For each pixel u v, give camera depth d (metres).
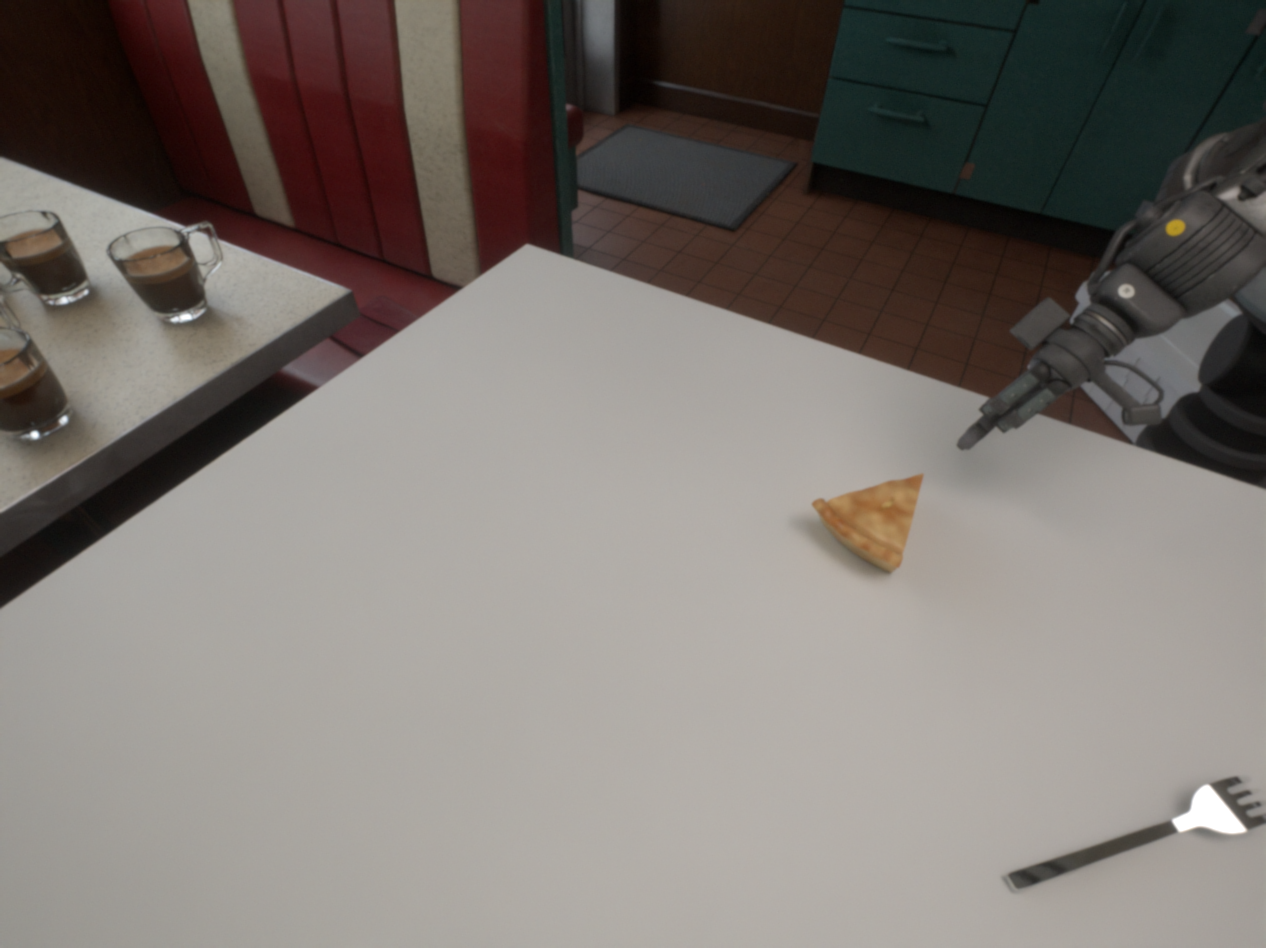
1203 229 0.410
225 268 0.881
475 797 0.393
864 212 2.694
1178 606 0.495
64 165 1.471
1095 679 0.453
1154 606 0.494
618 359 0.684
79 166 1.496
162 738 0.412
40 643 0.454
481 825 0.383
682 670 0.451
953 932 0.352
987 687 0.447
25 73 1.358
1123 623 0.484
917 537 0.534
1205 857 0.379
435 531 0.527
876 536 0.492
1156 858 0.379
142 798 0.388
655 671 0.450
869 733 0.424
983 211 2.566
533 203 1.173
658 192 2.759
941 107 2.336
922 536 0.535
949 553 0.523
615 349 0.696
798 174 2.932
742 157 3.026
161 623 0.466
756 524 0.539
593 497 0.555
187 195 1.721
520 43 1.013
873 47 2.320
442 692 0.436
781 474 0.578
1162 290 0.433
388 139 1.232
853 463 0.589
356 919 0.350
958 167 2.430
